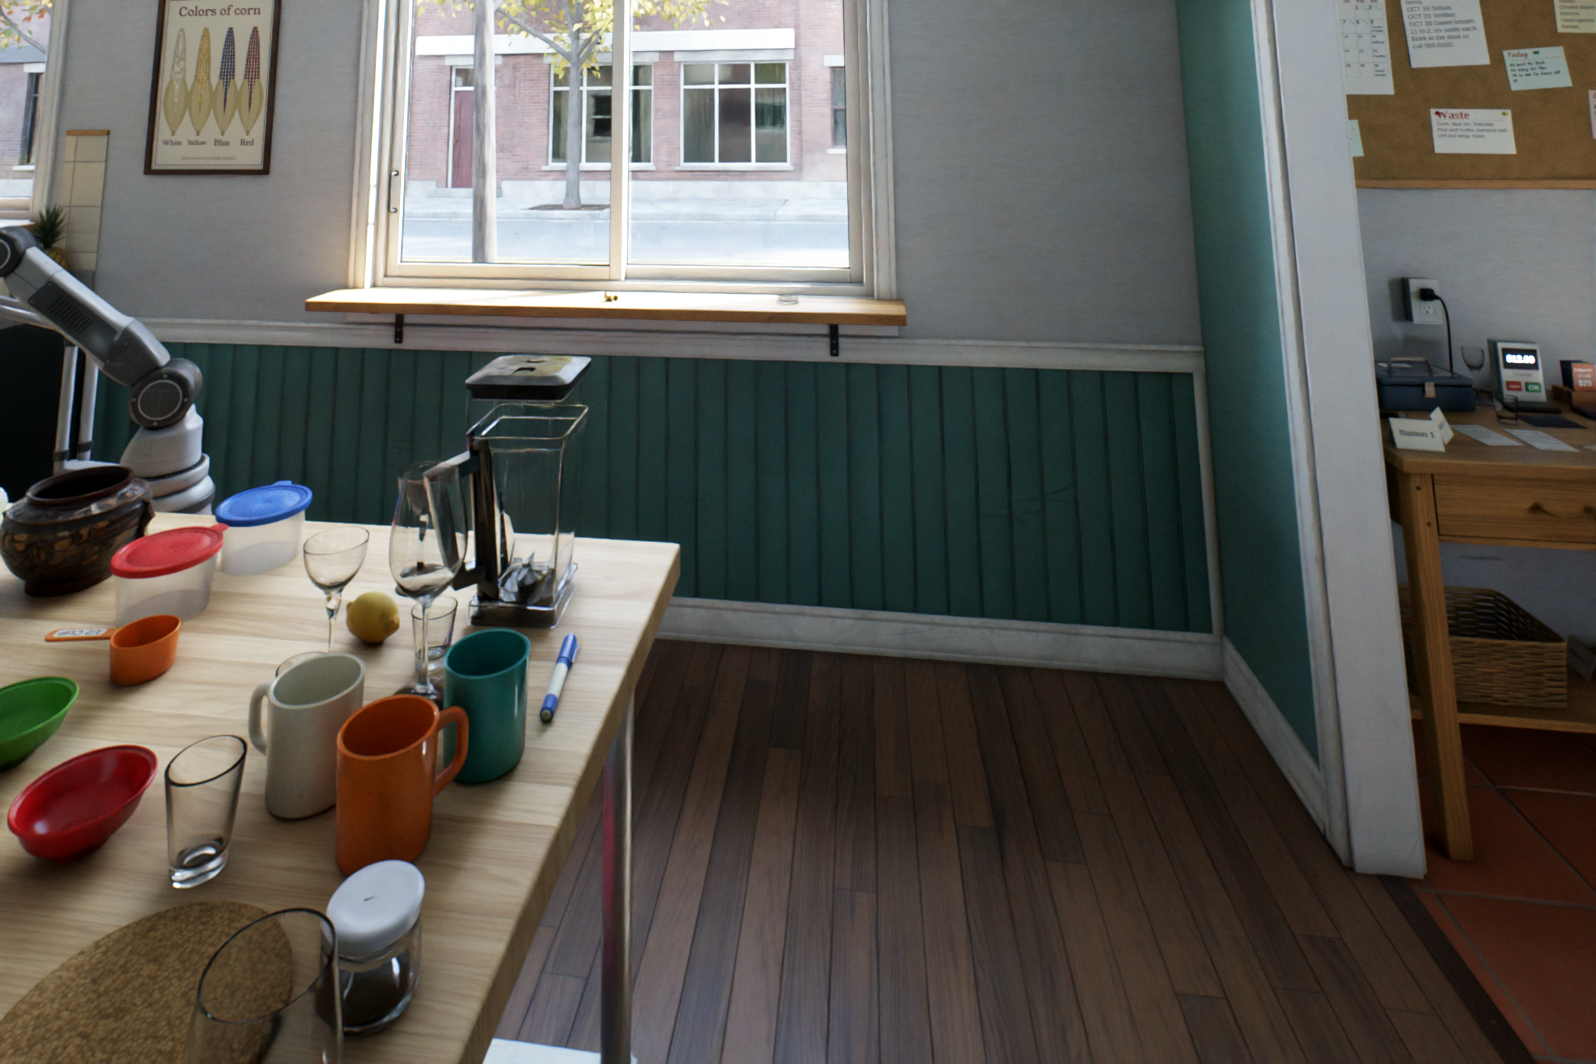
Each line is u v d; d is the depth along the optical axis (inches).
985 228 100.29
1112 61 100.90
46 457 107.38
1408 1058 53.90
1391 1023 56.03
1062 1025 56.00
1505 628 83.93
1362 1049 54.43
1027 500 95.38
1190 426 94.17
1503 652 77.22
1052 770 78.02
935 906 64.56
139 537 47.09
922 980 59.00
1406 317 92.89
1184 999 57.61
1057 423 96.03
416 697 30.95
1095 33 101.59
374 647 40.06
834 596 96.73
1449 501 71.66
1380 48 96.63
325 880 27.70
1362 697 68.70
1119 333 96.80
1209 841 70.22
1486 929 62.43
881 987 58.54
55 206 112.83
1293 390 74.08
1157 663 91.39
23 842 27.79
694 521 99.90
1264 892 65.55
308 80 114.57
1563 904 64.47
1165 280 96.89
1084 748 80.73
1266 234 79.47
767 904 64.82
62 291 57.15
